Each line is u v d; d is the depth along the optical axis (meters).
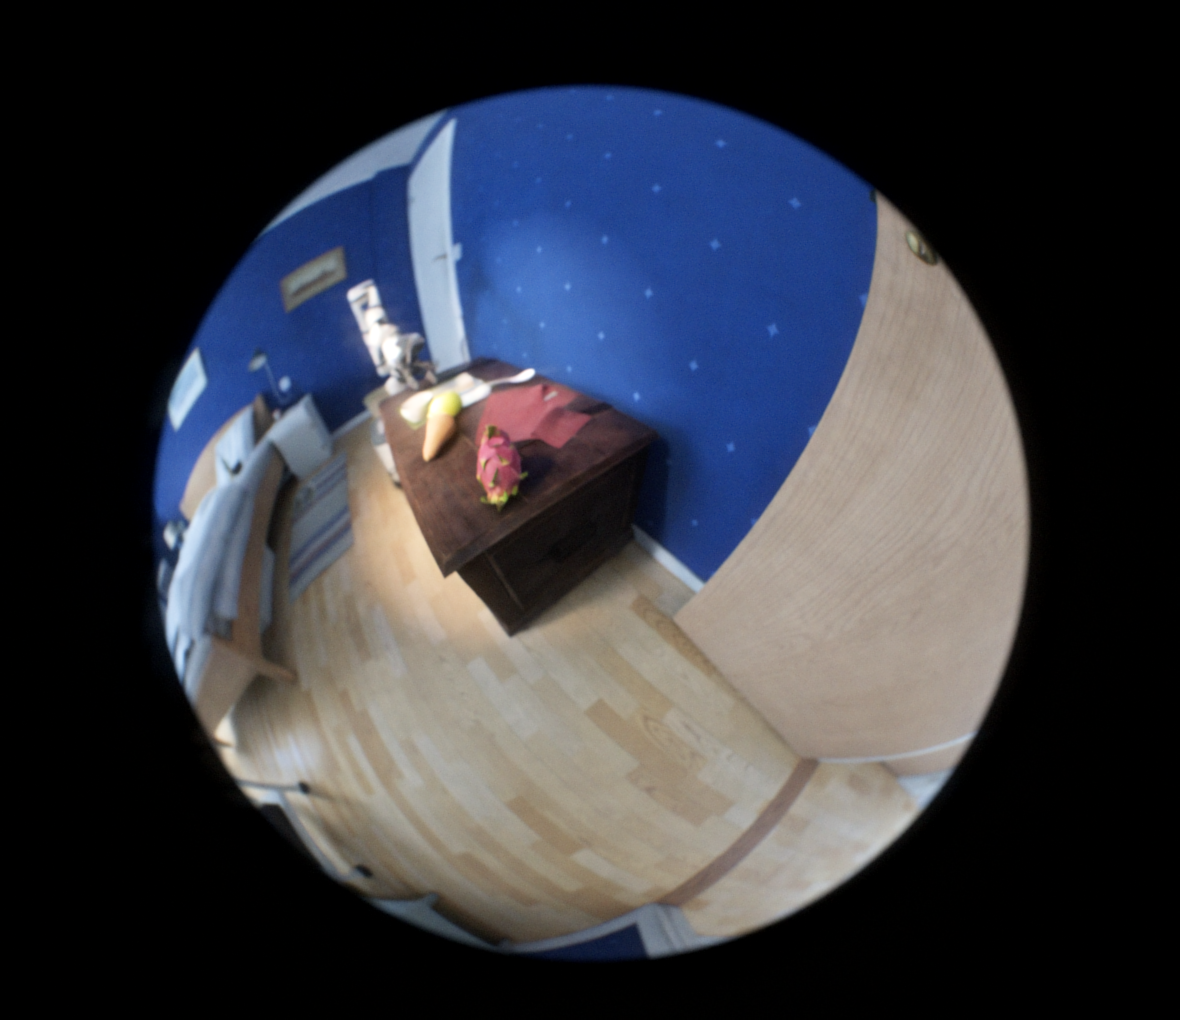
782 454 0.402
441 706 0.588
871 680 0.214
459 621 0.768
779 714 0.481
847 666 0.267
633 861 0.281
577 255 0.412
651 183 0.172
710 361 0.407
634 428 0.554
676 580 0.881
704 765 0.494
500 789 0.446
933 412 0.072
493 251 0.547
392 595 0.797
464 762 0.486
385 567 0.865
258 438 0.799
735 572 0.461
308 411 1.050
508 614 0.608
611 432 0.541
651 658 0.720
